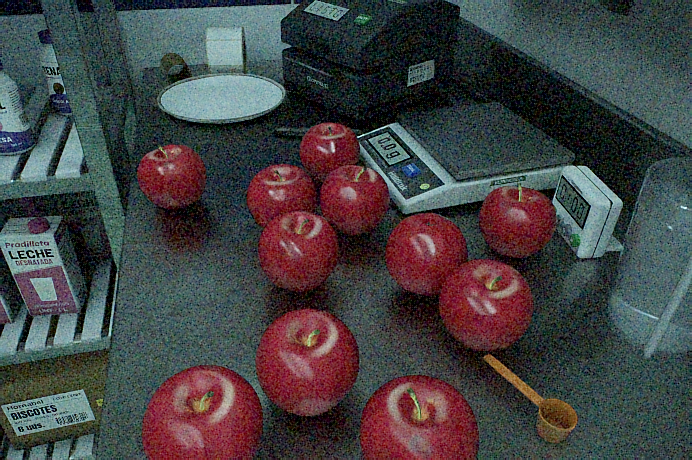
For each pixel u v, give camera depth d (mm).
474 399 433
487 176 656
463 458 328
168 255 579
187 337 482
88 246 1096
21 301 1007
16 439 1104
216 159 762
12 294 974
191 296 527
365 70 853
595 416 421
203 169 636
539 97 821
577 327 501
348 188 569
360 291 537
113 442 396
